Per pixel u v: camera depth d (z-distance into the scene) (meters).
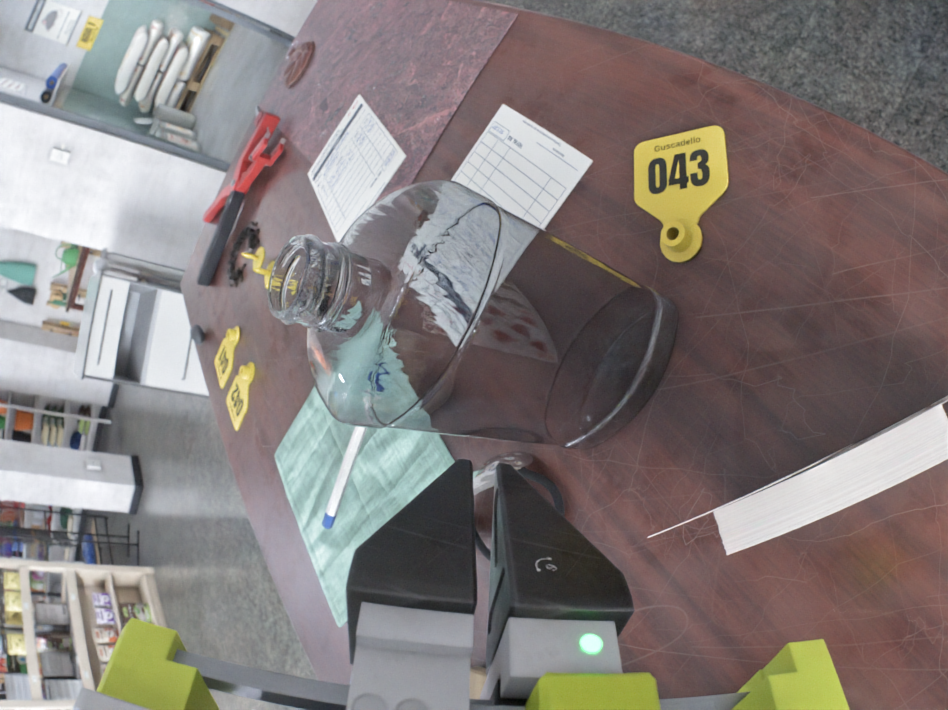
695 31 1.291
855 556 0.196
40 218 2.743
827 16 1.025
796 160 0.240
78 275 3.292
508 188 0.374
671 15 1.350
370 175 0.496
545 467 0.319
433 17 0.483
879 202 0.209
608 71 0.330
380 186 0.481
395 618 0.106
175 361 2.263
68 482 3.584
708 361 0.262
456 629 0.106
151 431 3.991
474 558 0.122
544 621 0.110
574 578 0.118
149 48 4.724
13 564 2.851
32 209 2.680
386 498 0.409
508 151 0.380
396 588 0.108
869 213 0.212
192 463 3.196
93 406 5.262
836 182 0.225
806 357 0.228
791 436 0.227
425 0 0.501
